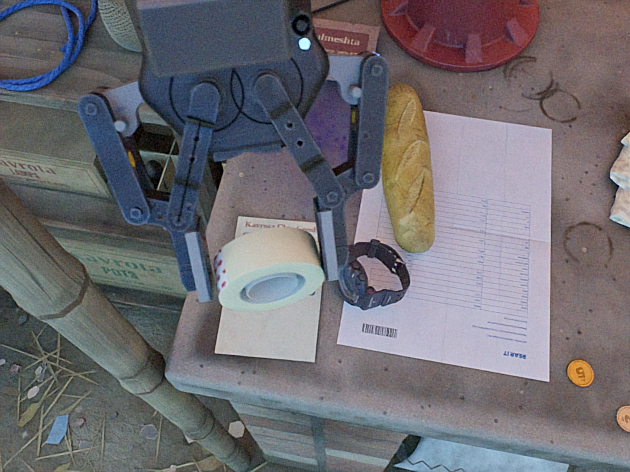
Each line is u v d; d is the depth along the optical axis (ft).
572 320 1.992
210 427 2.888
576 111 2.378
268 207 2.181
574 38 2.551
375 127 0.895
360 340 1.957
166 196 0.929
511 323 1.984
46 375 4.677
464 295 2.027
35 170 3.318
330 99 2.402
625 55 2.509
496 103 2.395
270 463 4.393
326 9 2.623
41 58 2.408
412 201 2.039
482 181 2.229
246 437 4.474
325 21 2.513
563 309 2.009
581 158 2.279
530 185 2.221
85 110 0.826
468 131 2.330
